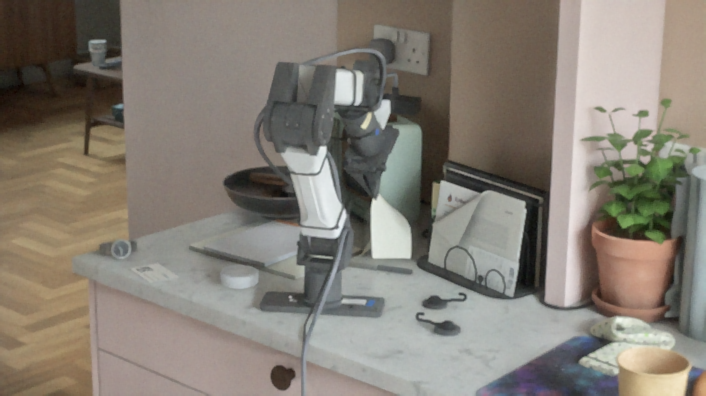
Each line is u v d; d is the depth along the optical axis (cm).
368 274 253.3
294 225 274.1
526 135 256.6
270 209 275.4
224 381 241.9
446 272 251.1
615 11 231.9
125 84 353.8
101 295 260.6
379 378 213.6
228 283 245.6
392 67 292.1
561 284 237.9
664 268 229.9
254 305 238.1
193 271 253.8
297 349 224.6
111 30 862.2
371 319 232.6
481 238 246.9
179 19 335.3
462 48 262.3
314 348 221.9
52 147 686.8
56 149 683.4
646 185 225.9
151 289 246.6
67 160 664.6
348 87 231.3
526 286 245.7
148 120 350.7
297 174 221.5
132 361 258.4
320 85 215.2
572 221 234.9
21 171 645.9
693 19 240.2
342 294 238.1
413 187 276.0
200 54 332.9
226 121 331.6
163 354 251.8
